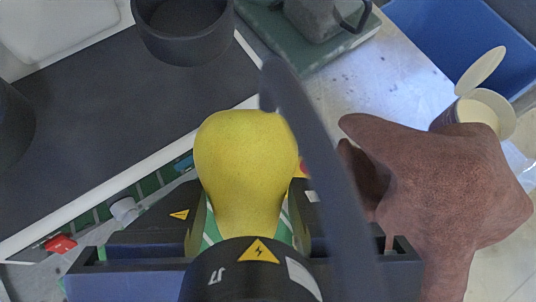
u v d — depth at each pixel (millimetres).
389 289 153
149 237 157
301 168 456
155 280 145
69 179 361
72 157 369
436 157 335
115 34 426
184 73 412
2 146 279
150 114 391
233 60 421
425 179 333
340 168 50
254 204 208
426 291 385
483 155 326
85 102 392
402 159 351
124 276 144
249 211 209
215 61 420
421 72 547
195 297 116
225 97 403
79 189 358
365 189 452
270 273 120
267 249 133
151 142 380
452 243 339
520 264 1299
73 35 401
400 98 528
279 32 522
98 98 395
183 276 145
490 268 1289
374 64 547
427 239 353
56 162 366
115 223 443
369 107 520
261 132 200
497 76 995
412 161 345
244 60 422
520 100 1047
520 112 1105
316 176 50
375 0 1215
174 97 400
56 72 403
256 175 199
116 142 377
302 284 123
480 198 315
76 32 401
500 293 1260
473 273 1279
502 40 930
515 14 934
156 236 157
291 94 60
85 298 146
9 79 400
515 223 390
